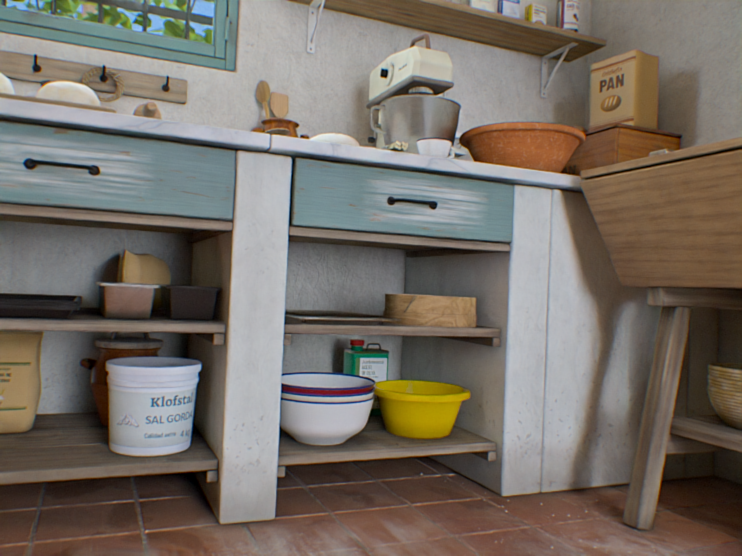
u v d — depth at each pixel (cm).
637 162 145.1
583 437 172.4
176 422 140.7
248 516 137.5
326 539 130.5
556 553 128.5
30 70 174.5
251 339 137.9
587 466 172.9
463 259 184.9
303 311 174.2
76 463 130.5
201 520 137.9
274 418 139.8
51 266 178.1
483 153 175.5
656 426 144.8
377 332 152.6
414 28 222.0
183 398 141.7
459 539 134.0
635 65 201.2
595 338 174.1
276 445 140.0
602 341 175.1
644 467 144.5
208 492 148.6
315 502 152.5
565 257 170.3
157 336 188.9
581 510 155.2
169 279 179.6
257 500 138.3
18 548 119.7
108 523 133.9
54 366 178.3
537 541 134.3
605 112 210.0
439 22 215.4
